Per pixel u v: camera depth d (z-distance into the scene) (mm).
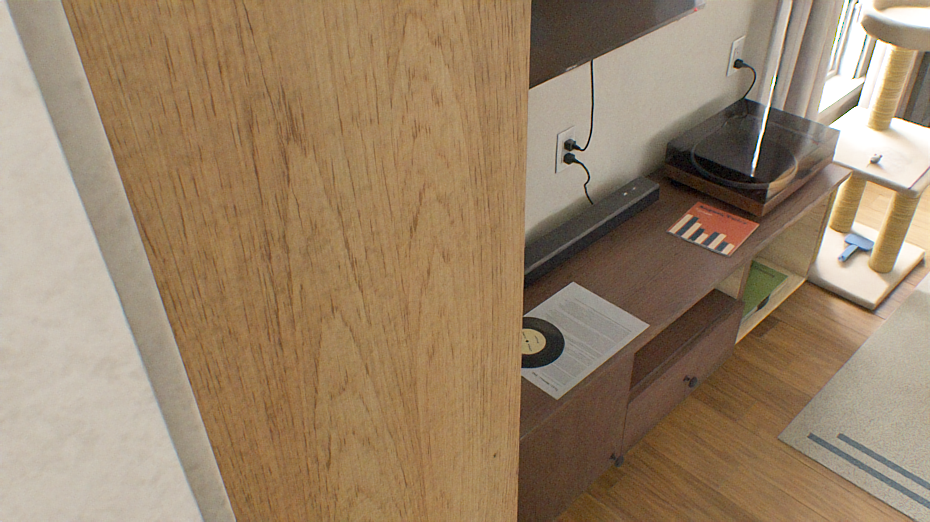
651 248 2131
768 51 2674
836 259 2927
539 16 1687
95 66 318
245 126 380
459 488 691
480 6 455
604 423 1938
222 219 394
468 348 603
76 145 209
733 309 2269
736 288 2272
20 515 223
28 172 184
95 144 213
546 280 2034
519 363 669
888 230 2761
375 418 558
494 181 536
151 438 244
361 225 464
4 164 179
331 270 463
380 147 448
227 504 313
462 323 583
